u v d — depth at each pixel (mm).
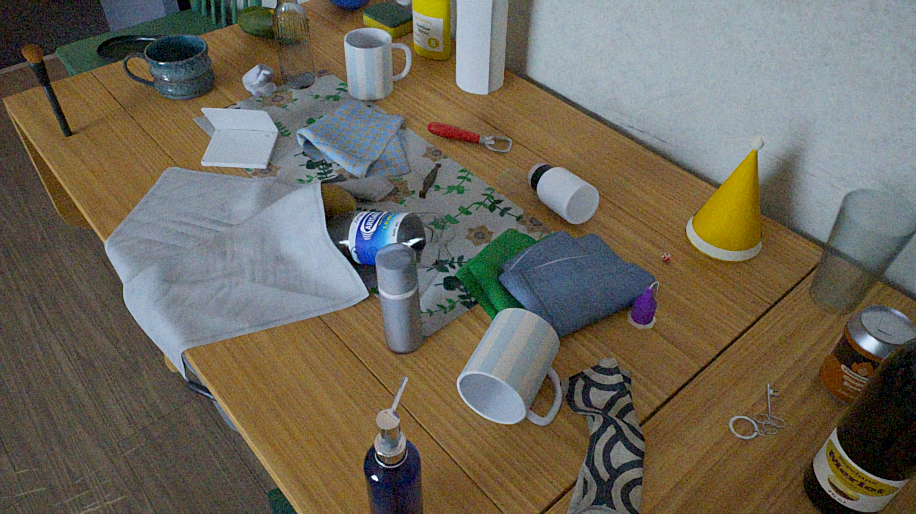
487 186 1082
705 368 852
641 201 1062
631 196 1070
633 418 773
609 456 734
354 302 900
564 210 975
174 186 1070
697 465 744
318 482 724
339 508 704
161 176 1086
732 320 892
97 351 1760
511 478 730
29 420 1614
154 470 1528
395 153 1136
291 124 1197
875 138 891
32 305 1867
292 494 714
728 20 973
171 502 1475
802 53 914
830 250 1010
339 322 880
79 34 2975
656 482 730
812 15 883
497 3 1169
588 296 873
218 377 817
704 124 1080
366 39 1260
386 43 1206
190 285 921
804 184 995
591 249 966
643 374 829
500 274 924
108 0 2668
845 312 905
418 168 1112
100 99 1247
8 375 1703
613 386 787
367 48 1191
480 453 751
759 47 956
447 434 767
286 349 848
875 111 876
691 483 729
